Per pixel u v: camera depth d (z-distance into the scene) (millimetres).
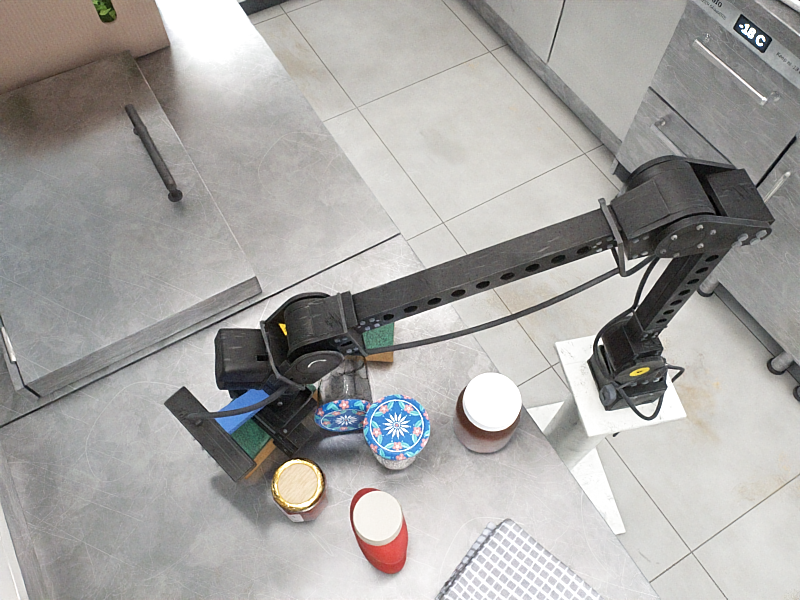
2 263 978
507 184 2262
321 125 1187
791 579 1669
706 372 1934
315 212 1094
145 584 818
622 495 1762
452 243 2143
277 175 1131
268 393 796
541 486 883
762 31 1403
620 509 1745
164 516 858
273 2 2671
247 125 1184
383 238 1071
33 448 898
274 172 1134
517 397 826
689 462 1808
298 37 2600
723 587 1657
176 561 832
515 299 2046
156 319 937
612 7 1928
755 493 1770
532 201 2229
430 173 2281
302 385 757
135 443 903
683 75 1660
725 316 2028
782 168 1528
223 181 1123
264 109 1204
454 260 685
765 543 1709
